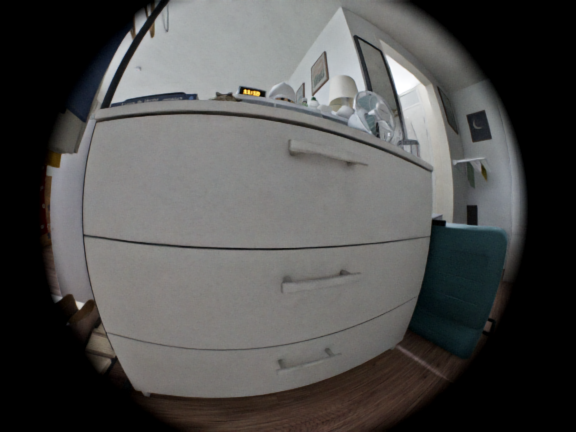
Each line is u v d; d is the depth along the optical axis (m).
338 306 0.337
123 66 0.214
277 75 2.043
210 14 0.866
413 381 0.279
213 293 0.261
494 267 0.226
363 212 0.346
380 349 0.413
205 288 0.257
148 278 0.225
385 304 0.391
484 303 0.241
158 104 0.215
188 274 0.248
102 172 0.191
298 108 0.631
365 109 0.569
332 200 0.321
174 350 0.231
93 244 0.186
